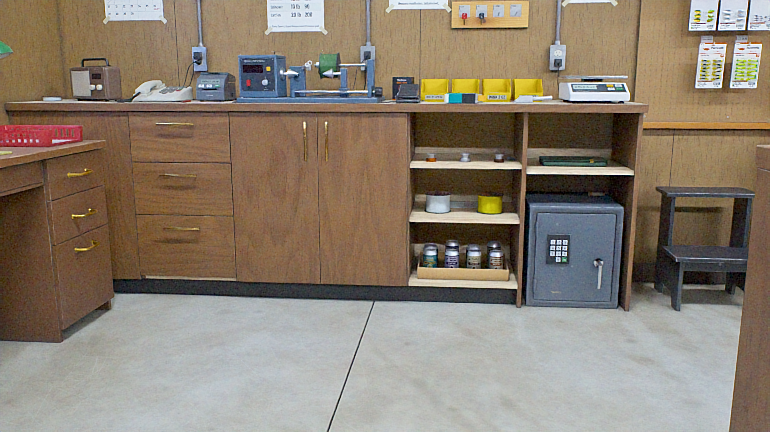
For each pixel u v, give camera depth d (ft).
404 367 7.877
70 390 7.307
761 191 2.900
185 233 10.097
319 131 9.593
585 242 9.703
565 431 6.449
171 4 11.005
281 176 9.778
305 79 10.308
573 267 9.793
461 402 7.027
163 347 8.470
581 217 9.637
